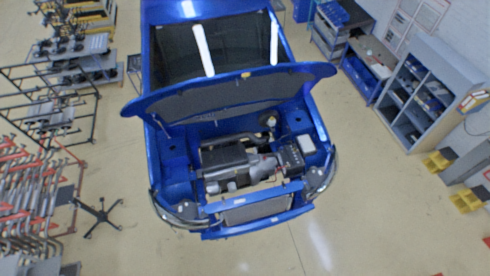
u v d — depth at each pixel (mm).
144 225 4085
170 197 2055
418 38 3932
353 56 6676
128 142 5083
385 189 4408
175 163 2083
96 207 4276
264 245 3880
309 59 6622
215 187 2098
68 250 3871
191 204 1898
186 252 3834
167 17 2206
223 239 3940
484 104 3471
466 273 3620
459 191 4126
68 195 3220
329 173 2006
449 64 3535
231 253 3817
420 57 3975
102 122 5408
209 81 1341
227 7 2274
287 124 2241
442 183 4463
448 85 3626
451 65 3510
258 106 2249
